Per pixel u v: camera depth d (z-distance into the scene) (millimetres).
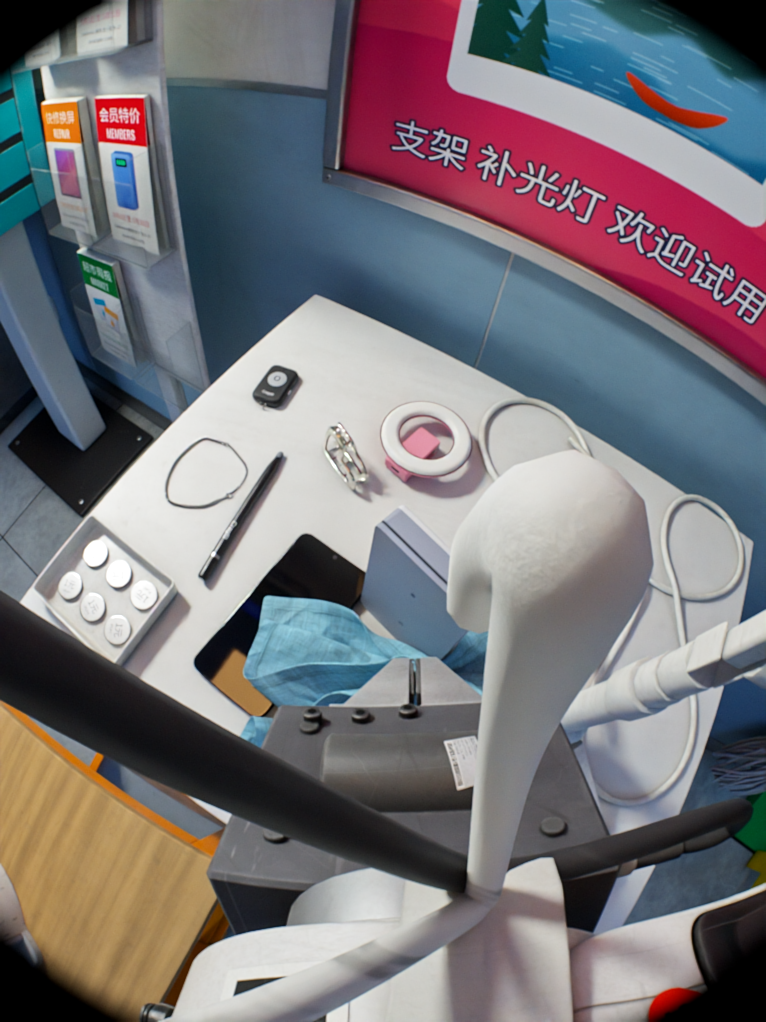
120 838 287
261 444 482
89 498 1215
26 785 289
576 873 59
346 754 120
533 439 520
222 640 383
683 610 444
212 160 548
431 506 469
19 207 588
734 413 451
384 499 468
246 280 713
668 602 447
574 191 377
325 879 89
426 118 386
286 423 497
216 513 443
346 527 451
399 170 450
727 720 908
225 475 462
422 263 541
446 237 497
